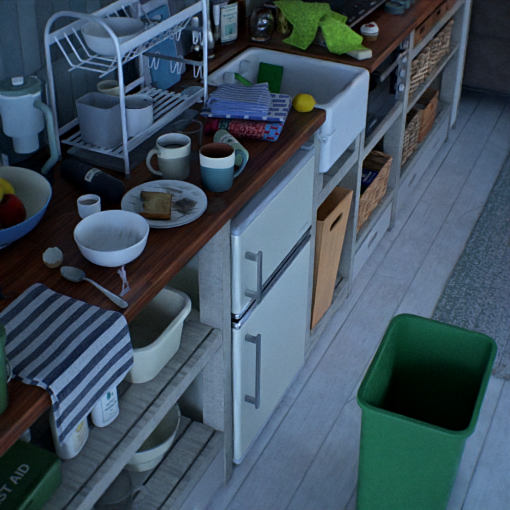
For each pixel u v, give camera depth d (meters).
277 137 2.139
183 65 2.547
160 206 1.823
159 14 2.372
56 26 2.040
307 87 2.728
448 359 2.216
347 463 2.437
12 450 1.618
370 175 3.303
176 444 2.199
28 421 1.329
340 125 2.463
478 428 2.557
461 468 2.418
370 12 3.019
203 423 2.361
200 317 2.069
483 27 4.304
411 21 3.028
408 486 2.013
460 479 2.383
